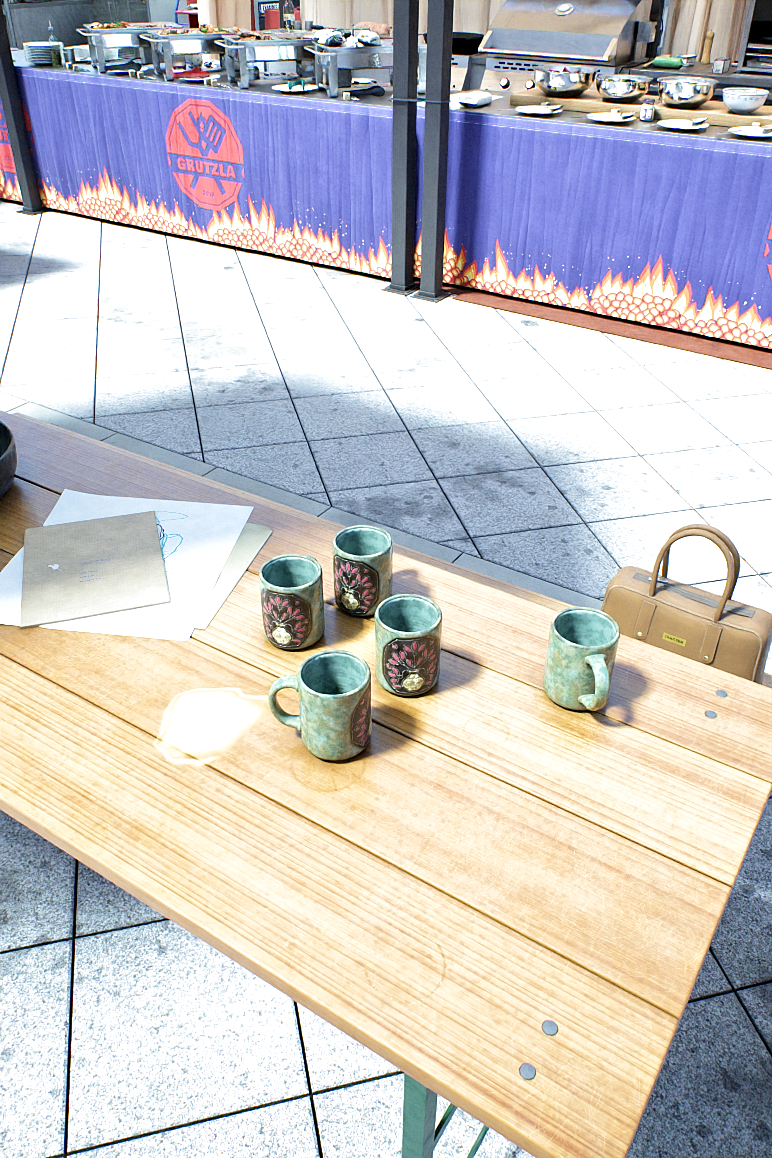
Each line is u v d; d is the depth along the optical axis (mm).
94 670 1270
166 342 4358
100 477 1714
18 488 1679
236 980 1720
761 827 2022
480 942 932
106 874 1016
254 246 5497
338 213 5064
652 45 6352
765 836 2002
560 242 4560
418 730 1178
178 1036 1633
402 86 4419
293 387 3942
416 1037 852
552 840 1037
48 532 1549
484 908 965
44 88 5801
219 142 5269
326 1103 1542
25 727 1178
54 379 3994
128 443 3505
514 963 914
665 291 4397
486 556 2888
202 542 1529
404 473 3327
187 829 1047
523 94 4633
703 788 1102
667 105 4371
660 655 1303
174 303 4809
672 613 1561
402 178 4655
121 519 1585
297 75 5316
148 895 980
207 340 4382
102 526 1566
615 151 4217
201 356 4218
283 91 4932
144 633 1336
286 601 1250
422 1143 1052
